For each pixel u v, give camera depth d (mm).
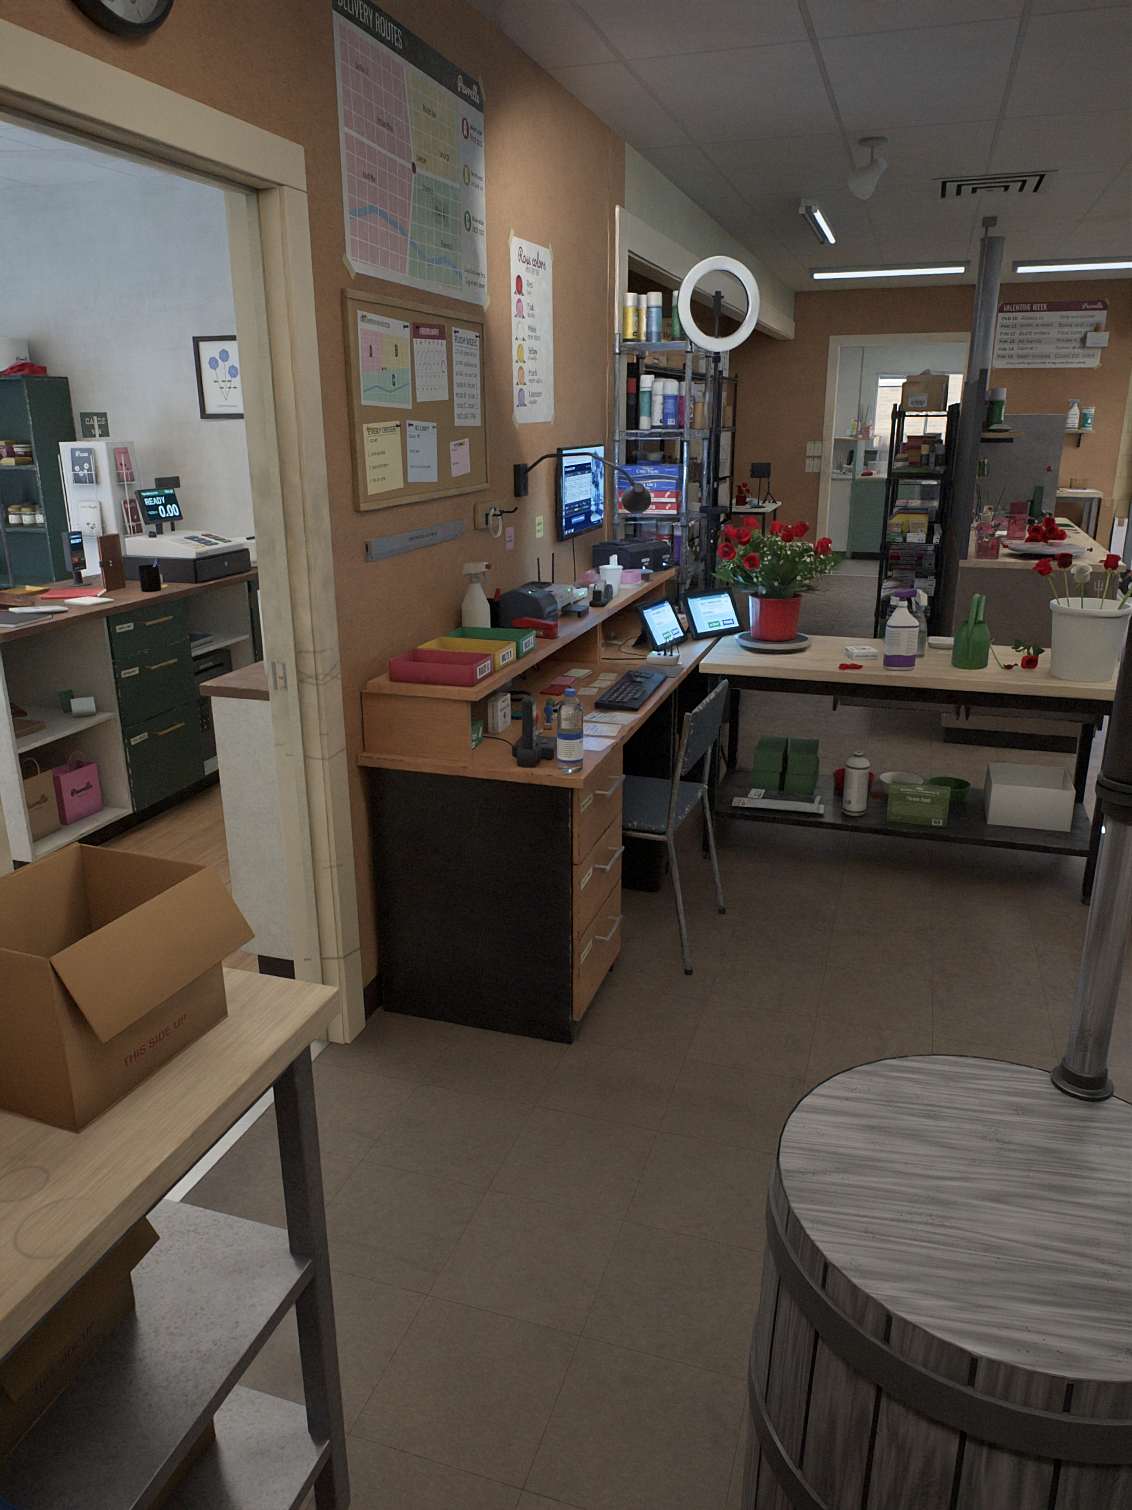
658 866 3686
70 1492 1120
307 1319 1465
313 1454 1503
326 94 2358
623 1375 1855
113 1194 1003
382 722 2743
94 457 5211
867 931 3433
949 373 14141
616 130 4353
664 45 3350
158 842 4190
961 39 3314
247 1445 1517
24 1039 1074
